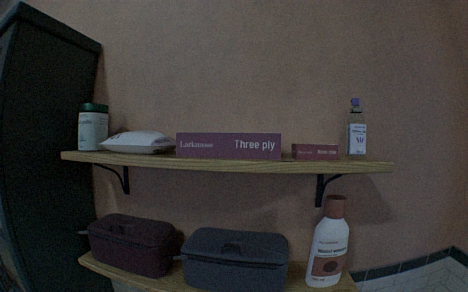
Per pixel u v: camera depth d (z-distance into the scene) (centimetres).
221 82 53.2
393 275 46.8
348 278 39.8
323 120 50.2
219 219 54.3
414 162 46.7
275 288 35.7
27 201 31.5
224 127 53.4
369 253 49.0
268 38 51.3
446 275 40.7
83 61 50.9
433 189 45.6
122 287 59.2
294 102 51.0
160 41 55.2
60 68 41.8
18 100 29.0
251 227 53.3
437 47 43.5
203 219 54.8
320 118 50.3
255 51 51.9
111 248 40.8
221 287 37.7
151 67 55.7
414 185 46.8
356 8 47.5
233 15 52.3
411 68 45.9
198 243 42.0
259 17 51.4
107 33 57.9
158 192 56.3
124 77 56.9
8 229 23.8
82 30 59.8
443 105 44.3
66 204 45.8
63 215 43.9
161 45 55.1
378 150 48.4
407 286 45.8
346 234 38.1
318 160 34.9
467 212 40.0
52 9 63.7
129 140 40.1
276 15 50.8
